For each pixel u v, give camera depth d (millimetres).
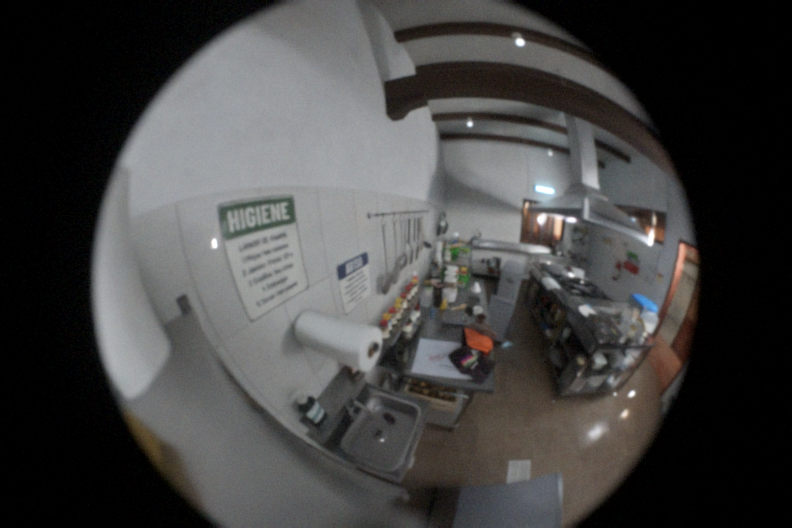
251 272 307
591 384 864
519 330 2275
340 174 537
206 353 95
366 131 607
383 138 755
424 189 1677
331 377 618
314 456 213
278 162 310
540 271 2207
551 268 2138
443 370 882
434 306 1526
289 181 360
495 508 174
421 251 1784
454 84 498
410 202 1285
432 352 1022
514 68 555
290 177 359
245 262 289
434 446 1023
